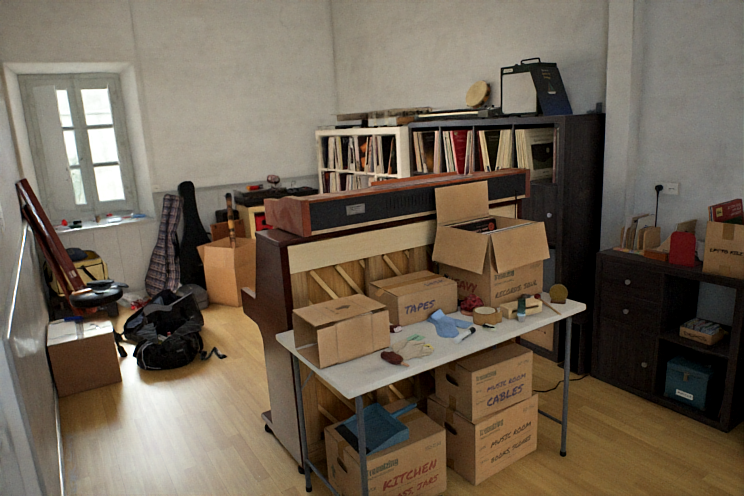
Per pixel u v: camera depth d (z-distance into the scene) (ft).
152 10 15.390
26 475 5.021
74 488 7.584
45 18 13.973
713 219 7.775
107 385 10.756
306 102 18.585
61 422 9.406
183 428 9.050
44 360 9.335
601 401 9.162
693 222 8.945
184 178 16.735
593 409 8.931
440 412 7.605
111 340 10.648
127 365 11.660
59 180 15.628
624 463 7.497
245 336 12.972
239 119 17.383
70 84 15.741
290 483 7.506
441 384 7.607
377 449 6.550
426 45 14.470
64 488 7.312
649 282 8.717
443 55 13.961
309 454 7.570
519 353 7.389
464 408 7.196
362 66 17.363
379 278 7.726
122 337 13.307
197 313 13.223
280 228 7.502
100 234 15.616
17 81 14.930
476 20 12.744
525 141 10.494
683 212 9.326
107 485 7.627
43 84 15.358
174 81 16.073
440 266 7.922
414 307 6.831
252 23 17.071
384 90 16.537
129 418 9.450
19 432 4.929
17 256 8.265
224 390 10.321
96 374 10.601
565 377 7.459
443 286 7.017
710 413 8.346
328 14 18.468
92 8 14.540
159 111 15.985
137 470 7.951
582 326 9.890
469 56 13.159
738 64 8.163
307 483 7.276
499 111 11.473
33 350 7.571
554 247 11.779
